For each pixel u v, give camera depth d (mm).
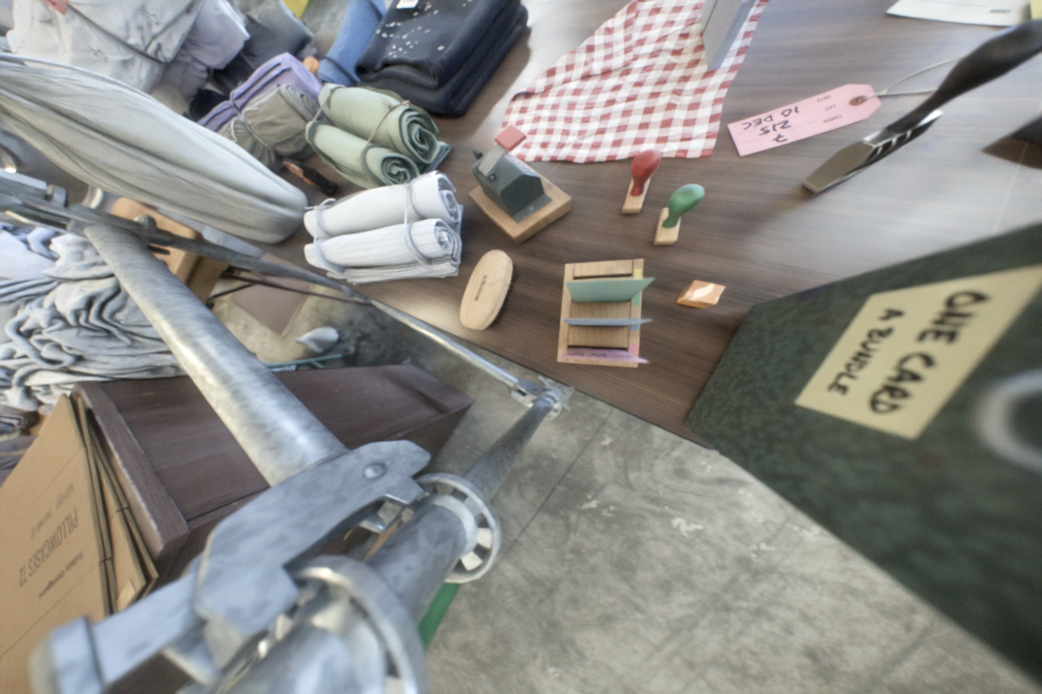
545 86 326
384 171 326
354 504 159
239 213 397
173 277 344
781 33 243
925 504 72
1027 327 71
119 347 561
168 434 408
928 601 64
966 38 198
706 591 768
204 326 266
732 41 235
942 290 94
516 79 347
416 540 154
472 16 317
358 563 116
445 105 350
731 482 779
